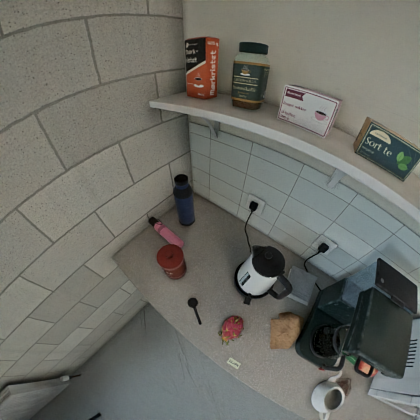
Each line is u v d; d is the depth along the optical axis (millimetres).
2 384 319
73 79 275
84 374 929
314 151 257
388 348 205
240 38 323
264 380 435
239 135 578
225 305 626
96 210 570
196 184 968
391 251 391
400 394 188
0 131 199
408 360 253
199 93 417
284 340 505
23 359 449
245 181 703
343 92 272
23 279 398
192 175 936
